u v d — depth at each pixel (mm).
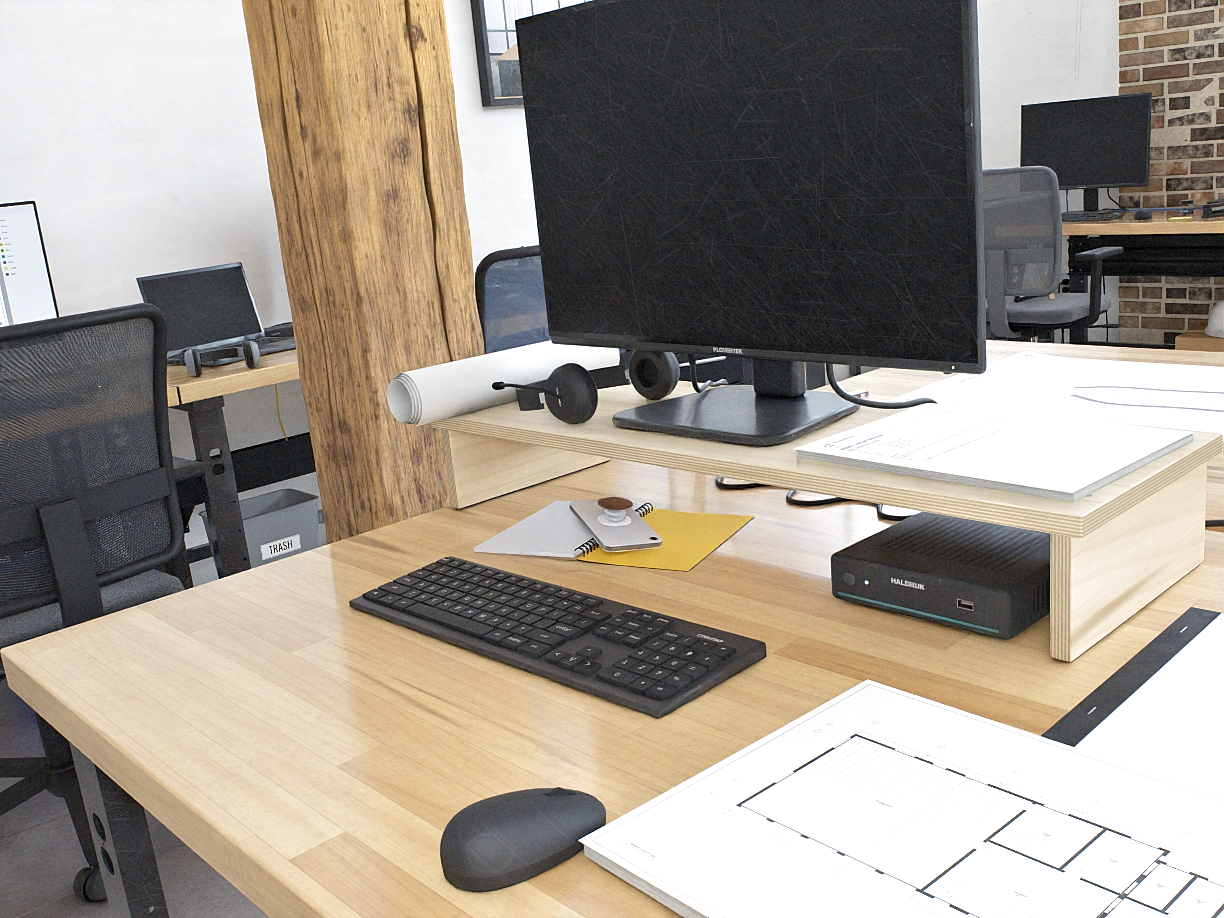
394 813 778
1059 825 662
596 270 1364
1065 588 882
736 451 1134
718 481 1474
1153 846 633
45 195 3213
